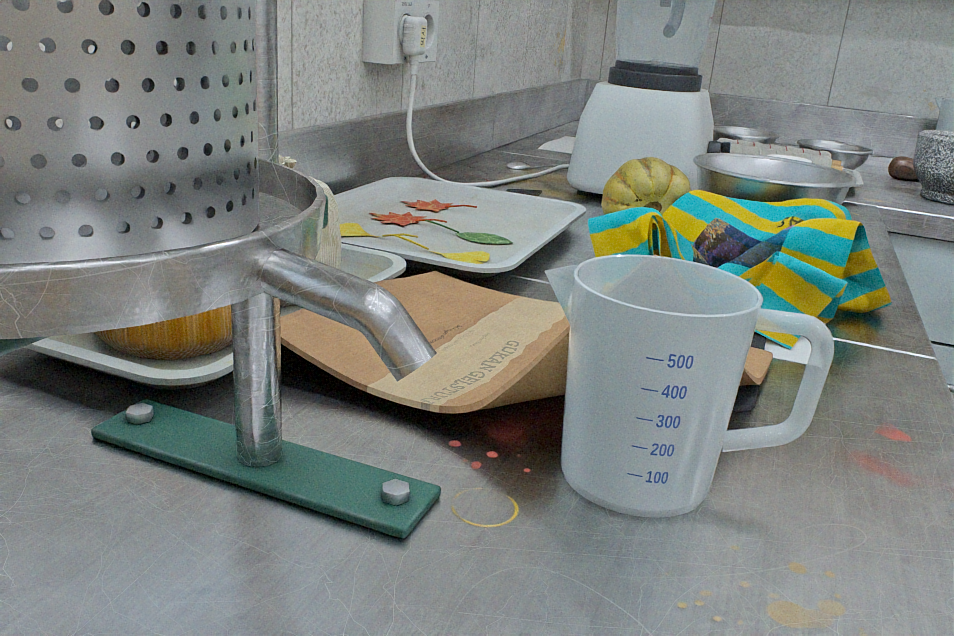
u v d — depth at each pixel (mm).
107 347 497
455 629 299
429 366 500
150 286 194
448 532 355
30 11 179
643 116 989
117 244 206
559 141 1494
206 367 441
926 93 1614
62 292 183
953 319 1181
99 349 493
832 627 315
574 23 1719
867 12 1609
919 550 367
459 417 455
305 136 821
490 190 944
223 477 376
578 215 859
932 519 392
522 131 1477
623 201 799
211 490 370
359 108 947
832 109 1672
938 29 1572
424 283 629
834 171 875
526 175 1122
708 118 1036
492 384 487
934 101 1613
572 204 907
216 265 205
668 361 342
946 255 1159
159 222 215
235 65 225
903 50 1606
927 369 577
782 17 1670
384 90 994
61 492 359
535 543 352
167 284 197
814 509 393
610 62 1830
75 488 363
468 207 924
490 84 1328
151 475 378
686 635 305
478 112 1254
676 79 987
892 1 1587
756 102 1723
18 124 288
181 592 306
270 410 373
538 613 310
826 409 501
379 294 214
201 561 323
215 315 482
